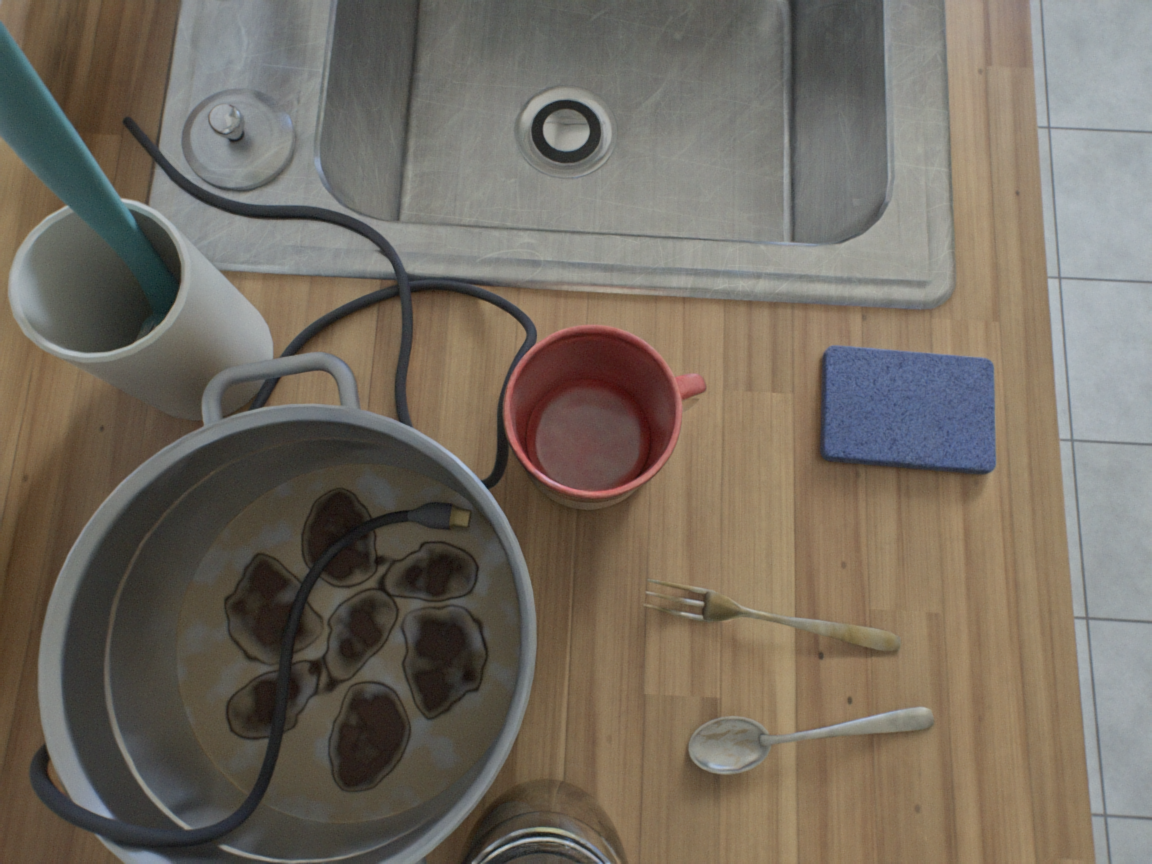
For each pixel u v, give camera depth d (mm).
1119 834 1305
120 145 518
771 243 513
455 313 500
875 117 554
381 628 454
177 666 448
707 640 463
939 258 511
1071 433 1441
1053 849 445
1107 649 1364
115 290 446
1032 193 526
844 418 483
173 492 386
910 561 475
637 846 440
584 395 485
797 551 475
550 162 720
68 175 336
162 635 434
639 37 750
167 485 377
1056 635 468
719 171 724
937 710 458
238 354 442
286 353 485
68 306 415
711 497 480
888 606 470
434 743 442
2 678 450
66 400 483
